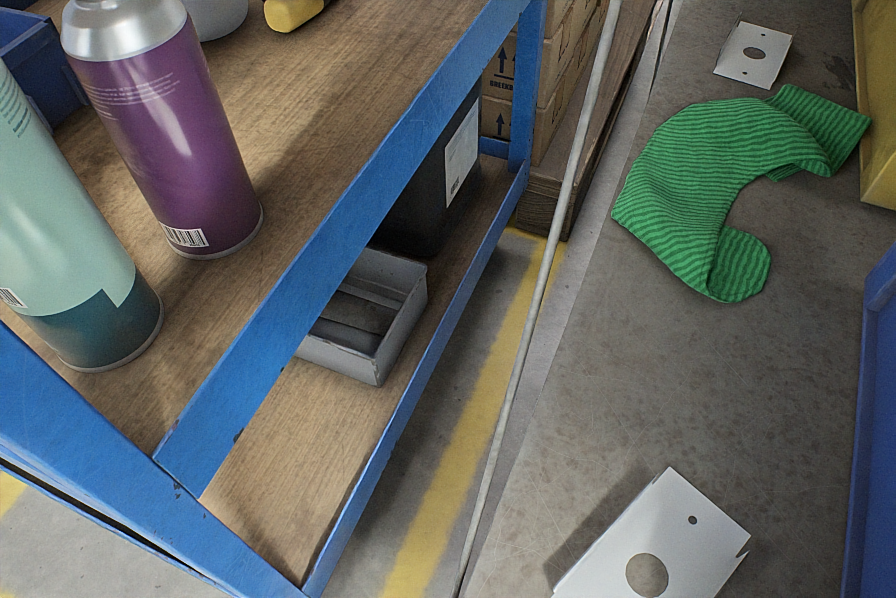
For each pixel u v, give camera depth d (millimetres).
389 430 636
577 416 319
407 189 707
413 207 729
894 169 372
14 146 237
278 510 608
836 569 269
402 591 744
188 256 387
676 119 459
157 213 361
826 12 564
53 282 281
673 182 417
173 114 306
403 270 730
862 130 428
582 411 320
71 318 301
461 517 797
